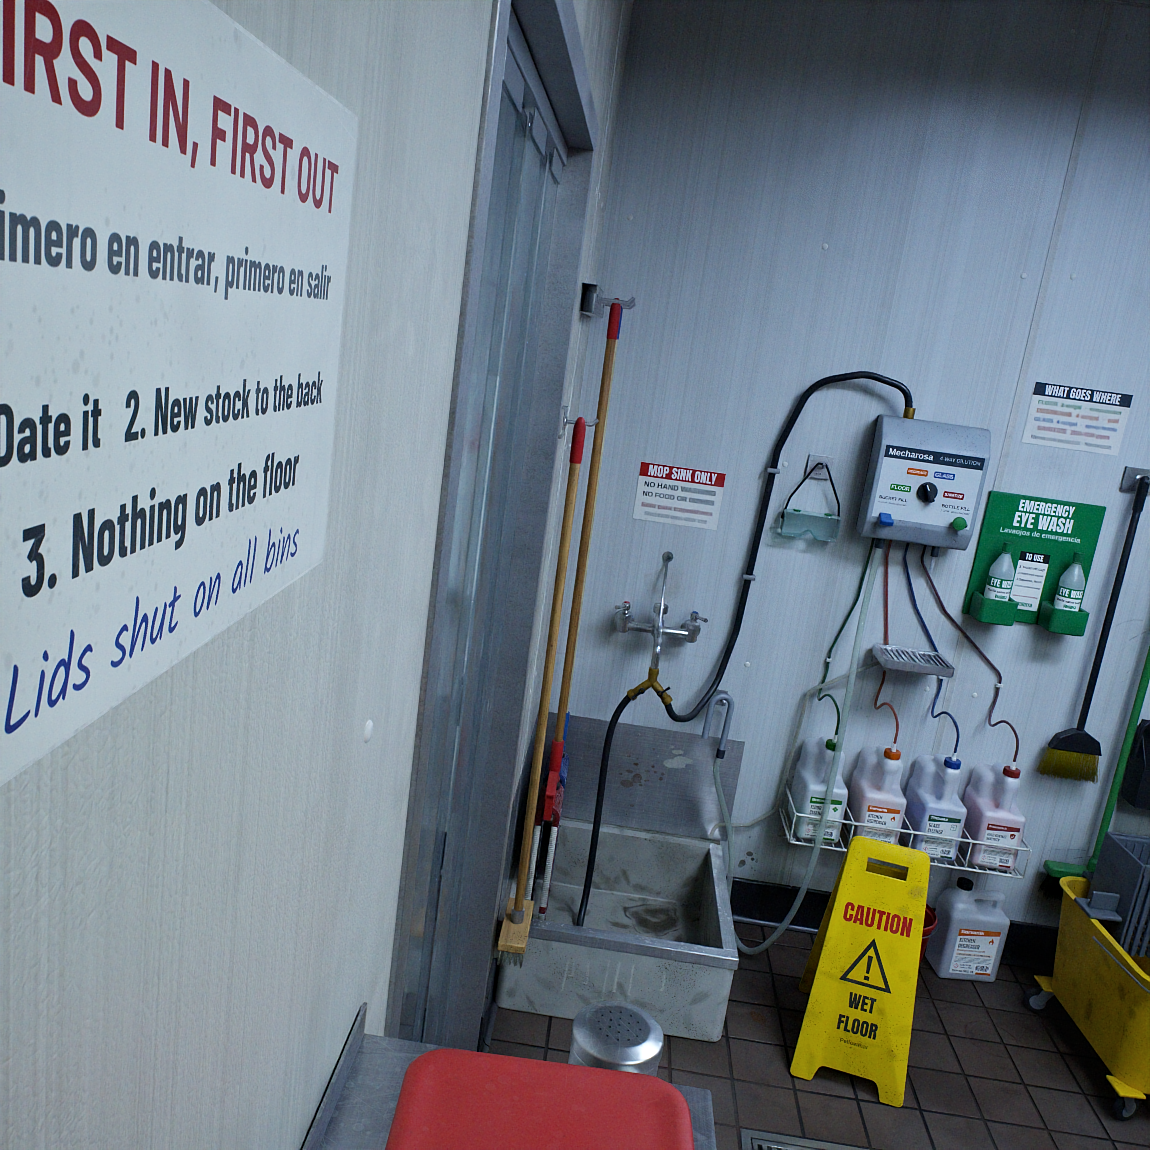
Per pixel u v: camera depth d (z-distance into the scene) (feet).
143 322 0.999
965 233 9.032
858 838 8.503
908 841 9.890
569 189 6.517
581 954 8.583
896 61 8.760
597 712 10.269
